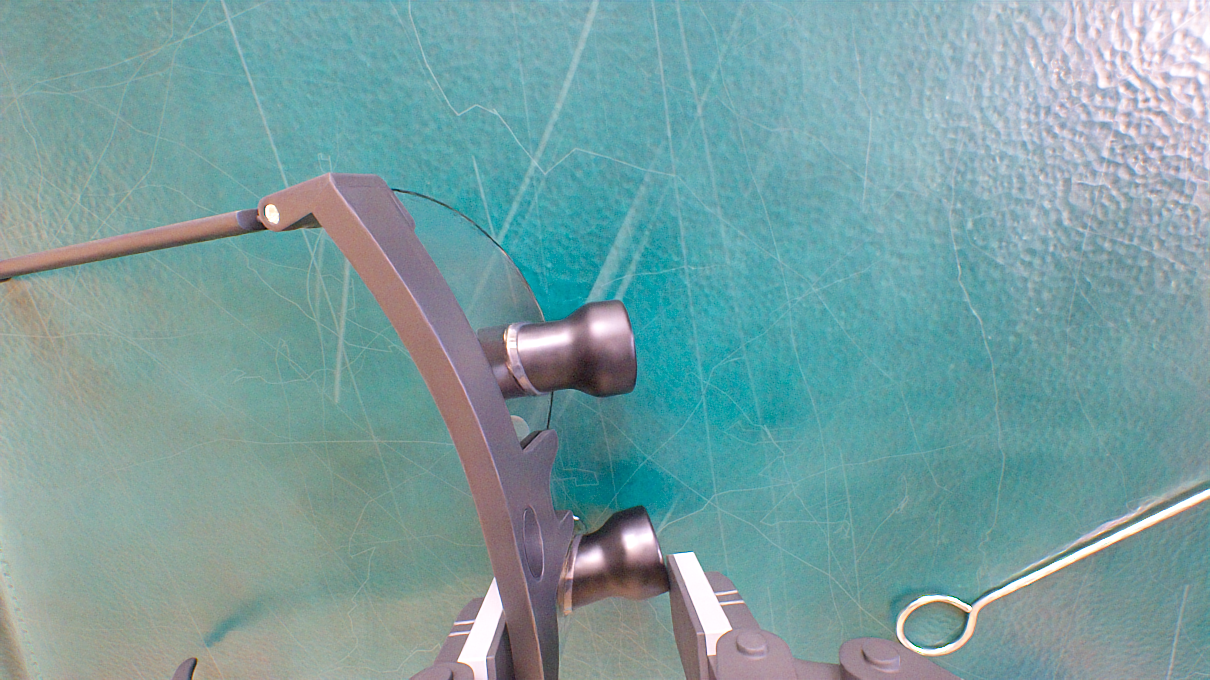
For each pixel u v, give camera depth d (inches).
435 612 6.03
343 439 5.38
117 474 5.75
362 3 4.13
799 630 5.79
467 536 5.65
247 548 5.95
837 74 4.05
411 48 4.20
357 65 4.27
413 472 5.44
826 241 4.44
